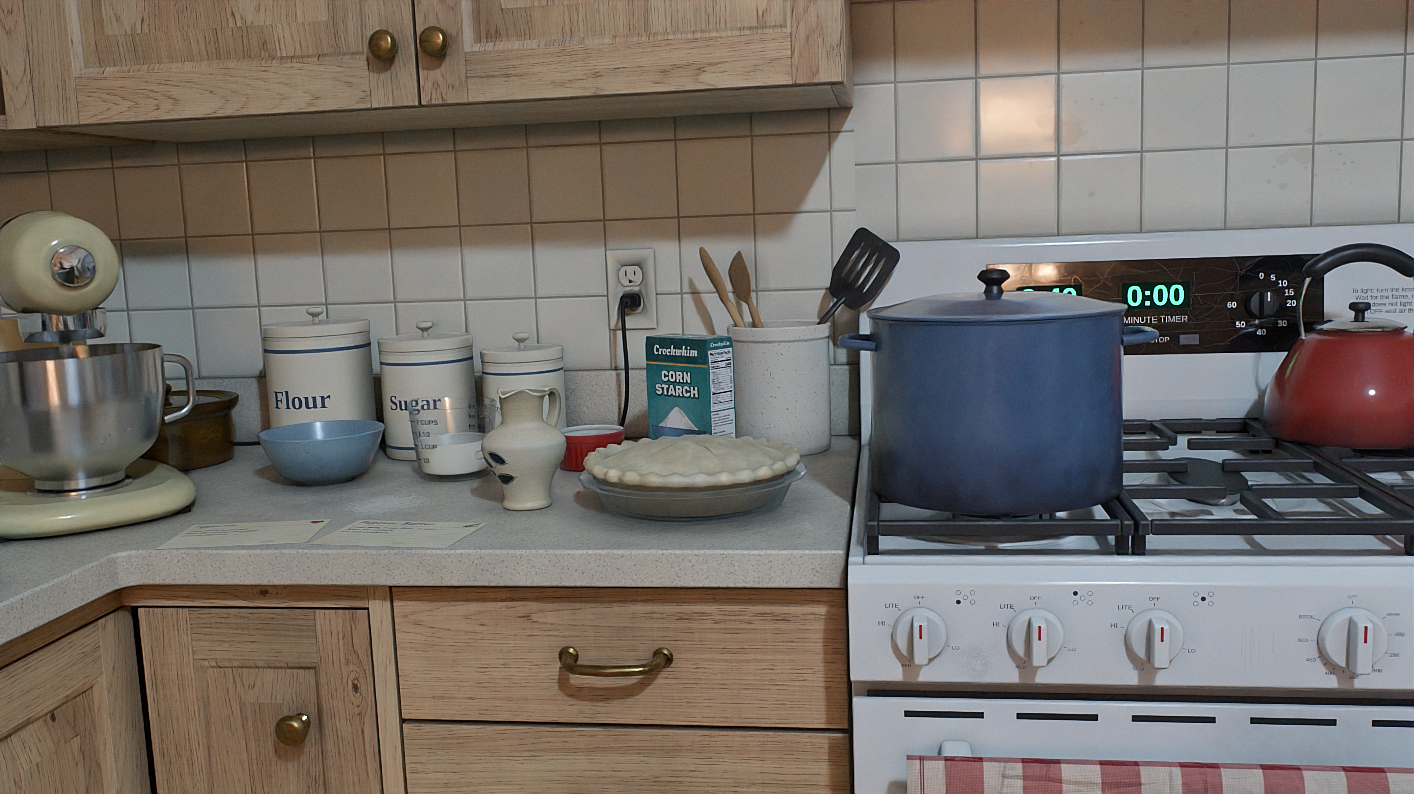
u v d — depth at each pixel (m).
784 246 1.762
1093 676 1.098
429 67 1.472
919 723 1.126
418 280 1.849
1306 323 1.597
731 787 1.247
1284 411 1.441
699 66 1.426
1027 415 1.128
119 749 1.316
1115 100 1.669
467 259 1.833
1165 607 1.080
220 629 1.310
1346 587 1.055
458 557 1.224
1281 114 1.641
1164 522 1.105
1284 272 1.597
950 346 1.137
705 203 1.770
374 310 1.866
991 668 1.111
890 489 1.213
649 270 1.790
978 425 1.136
